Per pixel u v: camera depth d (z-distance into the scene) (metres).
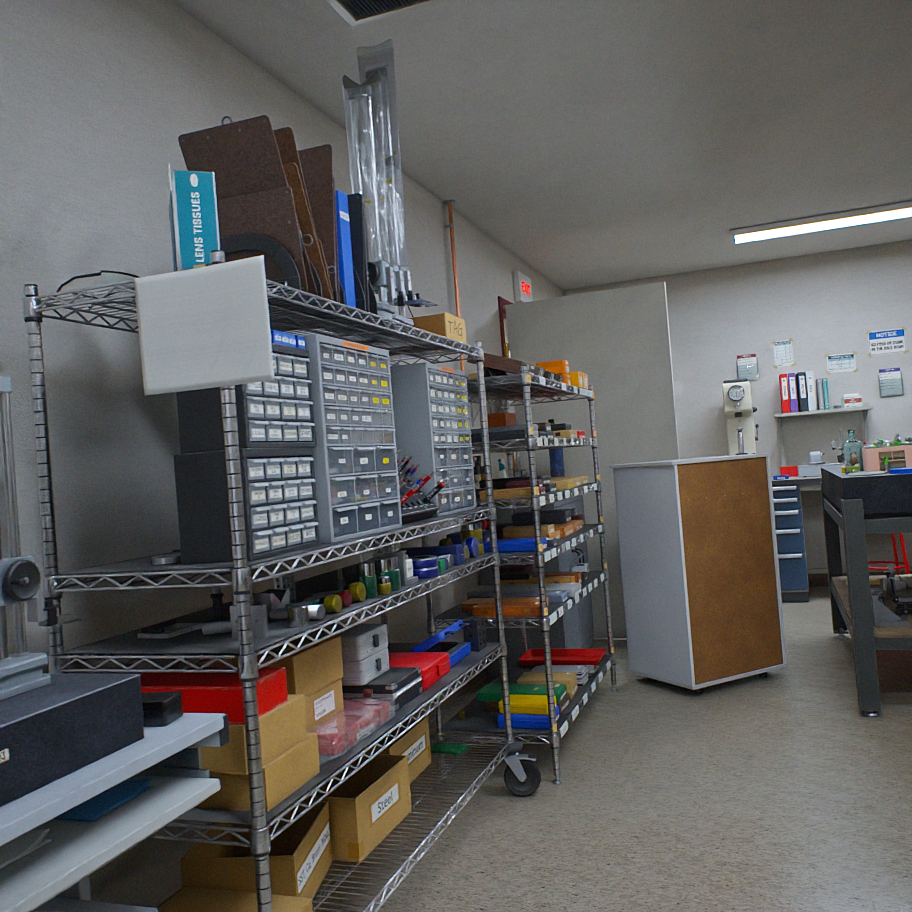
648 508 4.093
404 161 3.932
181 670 1.587
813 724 3.445
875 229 5.975
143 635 1.791
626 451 5.202
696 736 3.406
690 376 6.918
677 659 3.979
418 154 3.858
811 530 6.633
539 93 3.317
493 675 4.615
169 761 1.474
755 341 6.751
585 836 2.592
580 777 3.067
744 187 4.747
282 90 3.066
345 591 1.980
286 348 1.815
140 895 2.107
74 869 1.133
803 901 2.140
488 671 4.624
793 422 6.666
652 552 4.087
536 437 3.117
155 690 1.656
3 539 1.813
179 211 1.571
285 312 2.047
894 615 3.581
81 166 2.111
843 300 6.539
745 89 3.435
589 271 6.595
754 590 4.117
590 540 5.290
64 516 1.972
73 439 2.016
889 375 6.435
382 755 2.415
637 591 4.204
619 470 4.269
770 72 3.297
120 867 2.053
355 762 2.445
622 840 2.547
